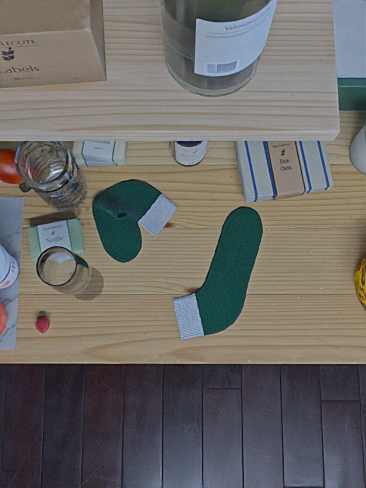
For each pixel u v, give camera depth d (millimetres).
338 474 1722
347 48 790
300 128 516
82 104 522
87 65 494
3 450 1740
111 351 892
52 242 897
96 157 901
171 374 1780
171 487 1718
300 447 1737
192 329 894
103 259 919
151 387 1773
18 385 1776
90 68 500
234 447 1738
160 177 945
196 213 933
